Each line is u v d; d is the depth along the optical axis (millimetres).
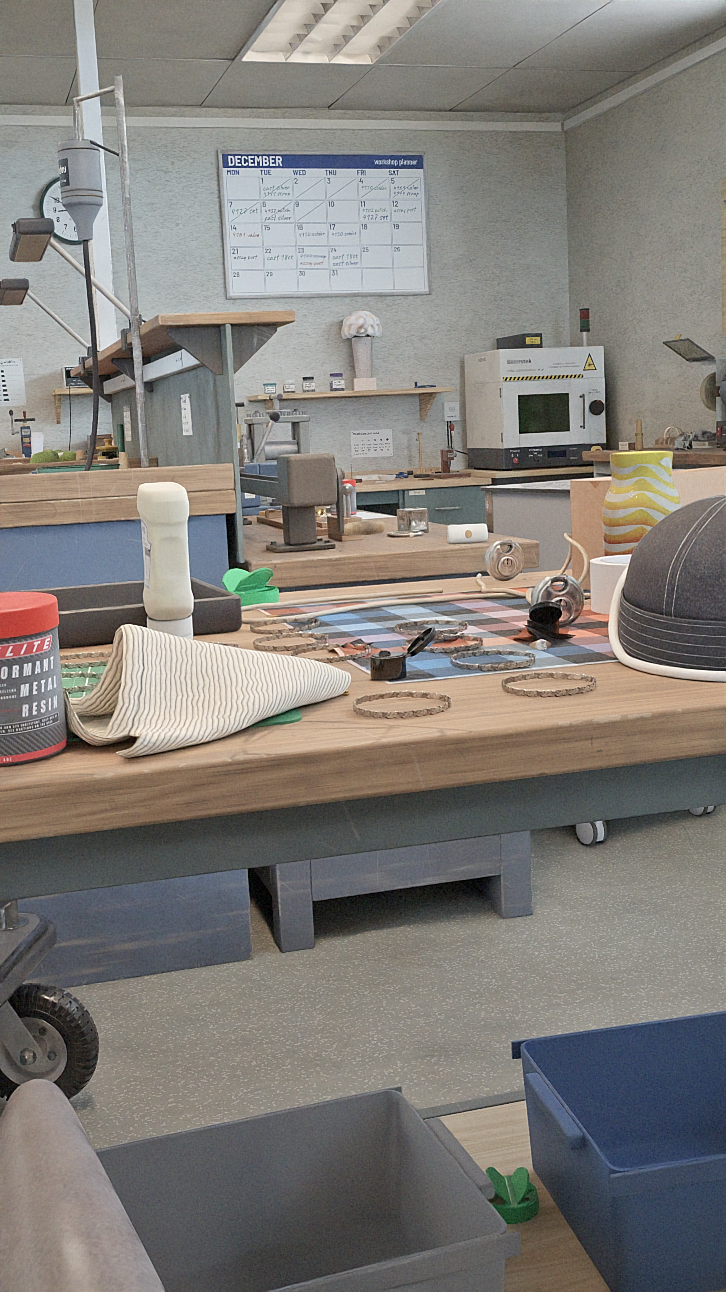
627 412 6393
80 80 4408
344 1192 1466
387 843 913
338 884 2809
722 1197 1325
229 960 2758
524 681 1025
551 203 6798
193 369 2962
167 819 821
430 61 5664
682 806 971
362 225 6539
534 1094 1463
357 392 6409
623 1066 1600
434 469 6778
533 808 939
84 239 2640
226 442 2667
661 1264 1325
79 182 2593
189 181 6303
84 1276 554
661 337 6025
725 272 5444
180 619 1279
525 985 2584
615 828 3526
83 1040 2157
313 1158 1452
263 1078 2264
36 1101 700
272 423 4117
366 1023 2453
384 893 3123
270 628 1354
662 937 2786
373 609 1449
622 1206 1307
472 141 6645
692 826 3512
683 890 3051
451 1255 1186
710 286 5601
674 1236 1322
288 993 2598
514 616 1351
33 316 6195
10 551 2533
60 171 2607
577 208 6708
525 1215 1480
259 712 897
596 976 2609
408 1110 1441
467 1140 1654
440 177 6625
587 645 1164
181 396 3142
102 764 829
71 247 6200
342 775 848
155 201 6274
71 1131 670
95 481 2546
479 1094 2177
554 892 3077
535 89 6235
